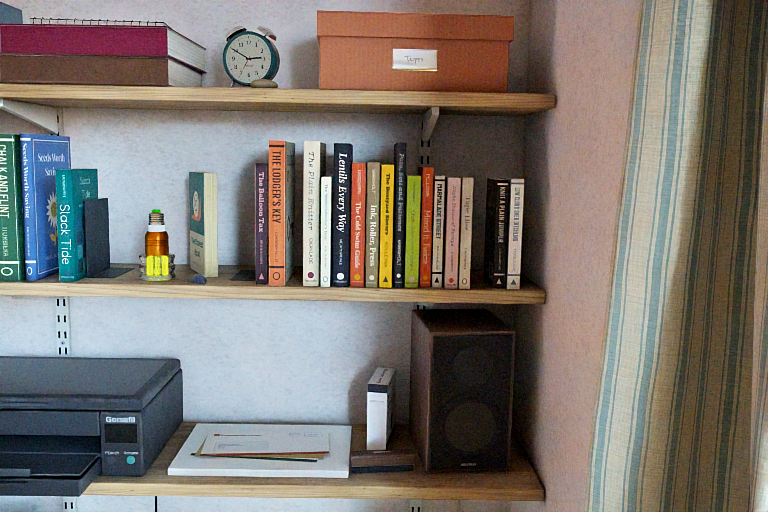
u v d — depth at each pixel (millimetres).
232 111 1413
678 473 623
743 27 586
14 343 1468
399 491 1200
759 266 497
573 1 1091
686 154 568
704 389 626
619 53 884
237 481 1208
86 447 1229
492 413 1239
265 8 1389
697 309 600
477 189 1437
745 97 595
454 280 1215
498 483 1219
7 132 1414
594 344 961
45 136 1245
